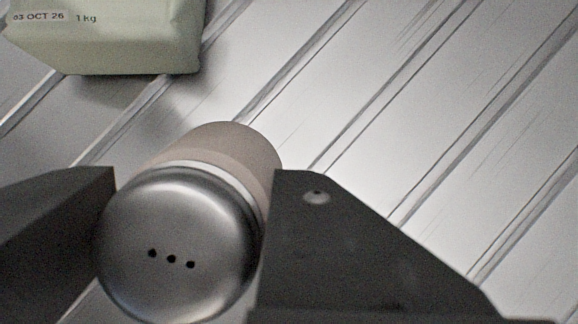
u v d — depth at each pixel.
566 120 0.251
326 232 0.077
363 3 0.267
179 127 0.260
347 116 0.256
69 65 0.239
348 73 0.260
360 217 0.084
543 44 0.259
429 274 0.064
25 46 0.215
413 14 0.263
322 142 0.255
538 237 0.242
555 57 0.256
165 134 0.260
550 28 0.259
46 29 0.205
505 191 0.246
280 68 0.262
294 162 0.254
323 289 0.059
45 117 0.264
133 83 0.265
